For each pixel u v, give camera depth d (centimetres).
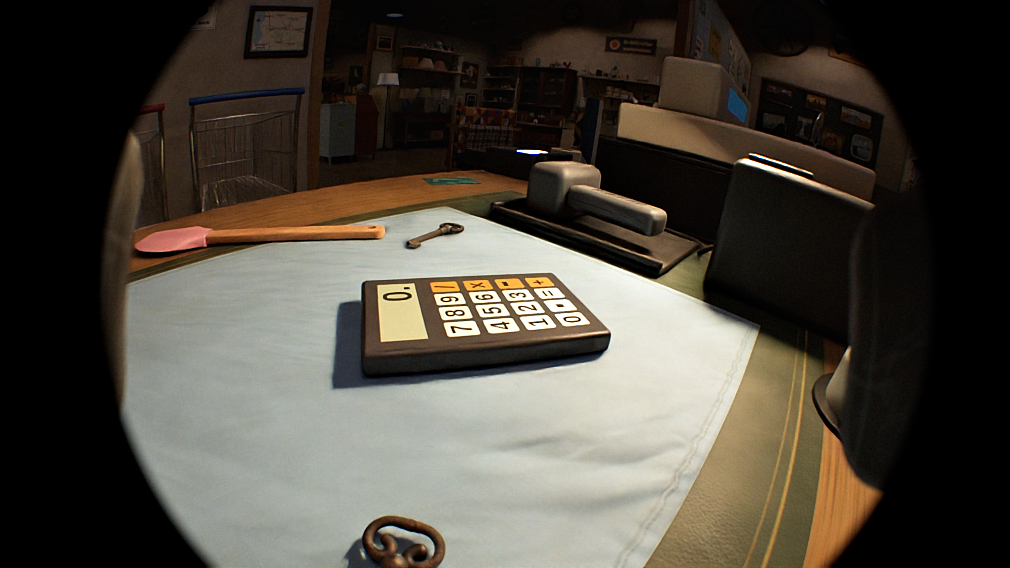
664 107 48.4
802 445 15.5
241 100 171.4
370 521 10.9
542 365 20.5
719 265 32.1
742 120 60.1
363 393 16.7
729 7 481.3
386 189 54.9
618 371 20.7
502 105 863.2
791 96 472.2
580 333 21.1
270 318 20.9
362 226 34.9
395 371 17.9
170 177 153.4
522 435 15.8
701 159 46.0
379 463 13.3
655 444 15.7
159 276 23.0
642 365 21.4
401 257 31.7
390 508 11.6
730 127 41.8
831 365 22.8
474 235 38.6
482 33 835.6
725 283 32.1
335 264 29.0
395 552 9.5
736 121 56.0
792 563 9.5
